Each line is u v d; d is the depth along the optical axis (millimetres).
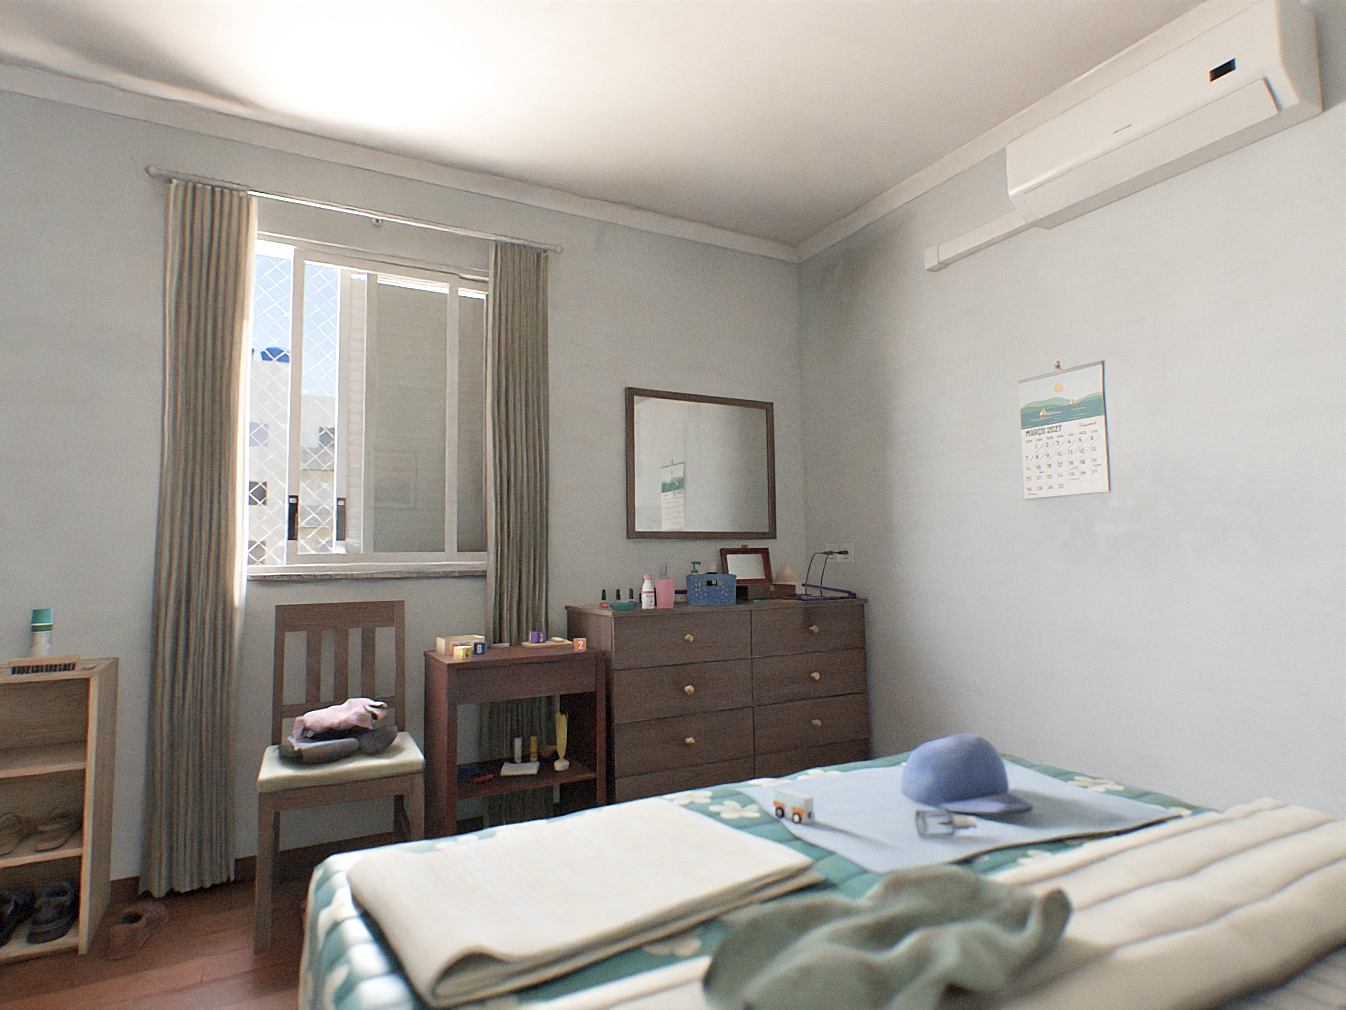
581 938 851
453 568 2909
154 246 2507
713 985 699
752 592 3237
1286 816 1185
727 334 3584
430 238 2946
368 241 2834
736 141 2800
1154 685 2256
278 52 2278
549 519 3095
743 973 709
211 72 2367
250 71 2364
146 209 2504
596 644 2823
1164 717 2229
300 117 2612
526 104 2555
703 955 860
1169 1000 748
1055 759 2529
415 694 2797
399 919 869
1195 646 2160
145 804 2388
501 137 2752
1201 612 2148
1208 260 2154
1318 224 1930
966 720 2850
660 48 2284
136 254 2482
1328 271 1910
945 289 2988
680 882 995
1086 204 2410
